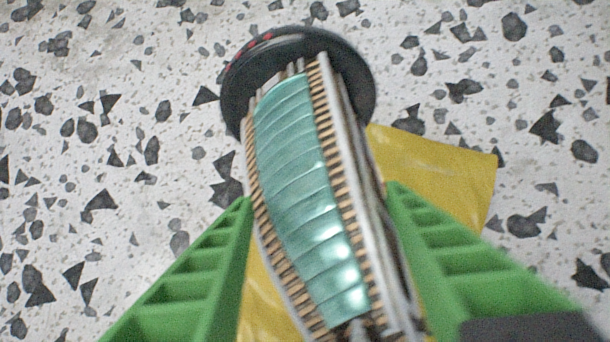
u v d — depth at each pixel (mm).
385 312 123
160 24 439
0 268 393
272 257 147
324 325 133
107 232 389
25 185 412
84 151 413
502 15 394
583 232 339
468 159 339
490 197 338
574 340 70
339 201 135
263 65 176
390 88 390
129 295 372
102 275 379
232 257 110
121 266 379
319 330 133
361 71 182
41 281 385
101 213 395
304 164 144
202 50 425
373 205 136
